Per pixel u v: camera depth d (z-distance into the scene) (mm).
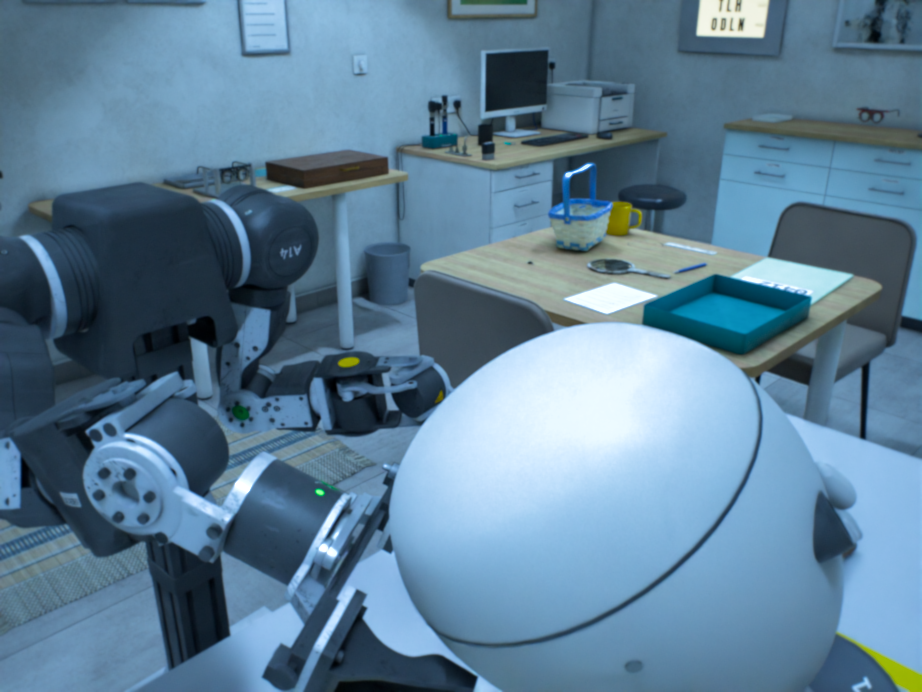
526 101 4518
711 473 303
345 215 3354
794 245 2690
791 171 3942
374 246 4188
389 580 911
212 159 3464
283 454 2747
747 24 4297
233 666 793
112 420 402
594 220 2337
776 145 3959
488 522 312
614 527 298
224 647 816
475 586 320
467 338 1942
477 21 4317
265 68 3520
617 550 299
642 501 298
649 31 4733
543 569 305
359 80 3887
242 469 2657
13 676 1844
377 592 893
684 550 301
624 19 4826
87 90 3029
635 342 331
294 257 906
